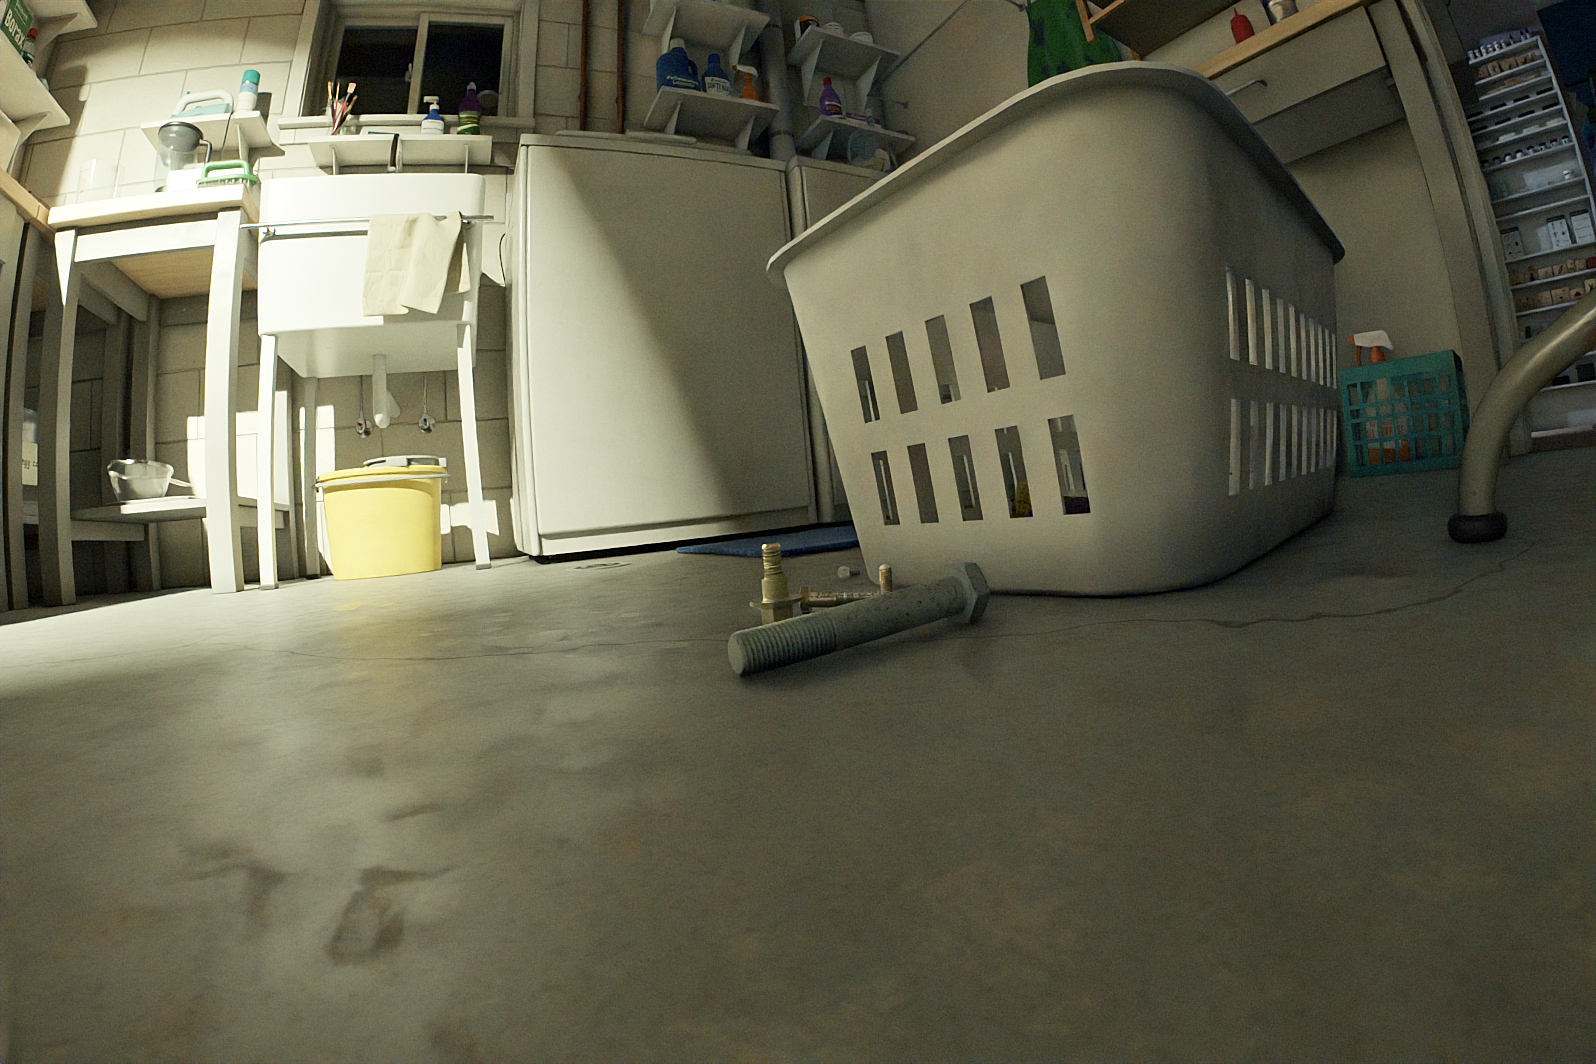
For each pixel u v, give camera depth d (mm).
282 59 1561
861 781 158
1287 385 397
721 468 1486
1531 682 103
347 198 1195
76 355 1234
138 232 985
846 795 150
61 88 1140
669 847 130
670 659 326
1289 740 127
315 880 106
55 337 868
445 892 109
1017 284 351
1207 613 266
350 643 422
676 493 1432
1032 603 364
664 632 406
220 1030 57
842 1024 74
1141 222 296
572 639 404
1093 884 96
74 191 1206
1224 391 314
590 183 1380
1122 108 288
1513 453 829
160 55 1333
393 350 1430
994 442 388
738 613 458
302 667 334
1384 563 280
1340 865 77
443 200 1302
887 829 130
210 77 1436
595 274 1376
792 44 2506
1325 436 492
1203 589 319
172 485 1395
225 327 1087
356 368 1512
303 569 1584
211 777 153
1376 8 745
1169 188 291
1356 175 1083
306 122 1581
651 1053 69
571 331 1344
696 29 2199
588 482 1343
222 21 1440
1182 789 121
